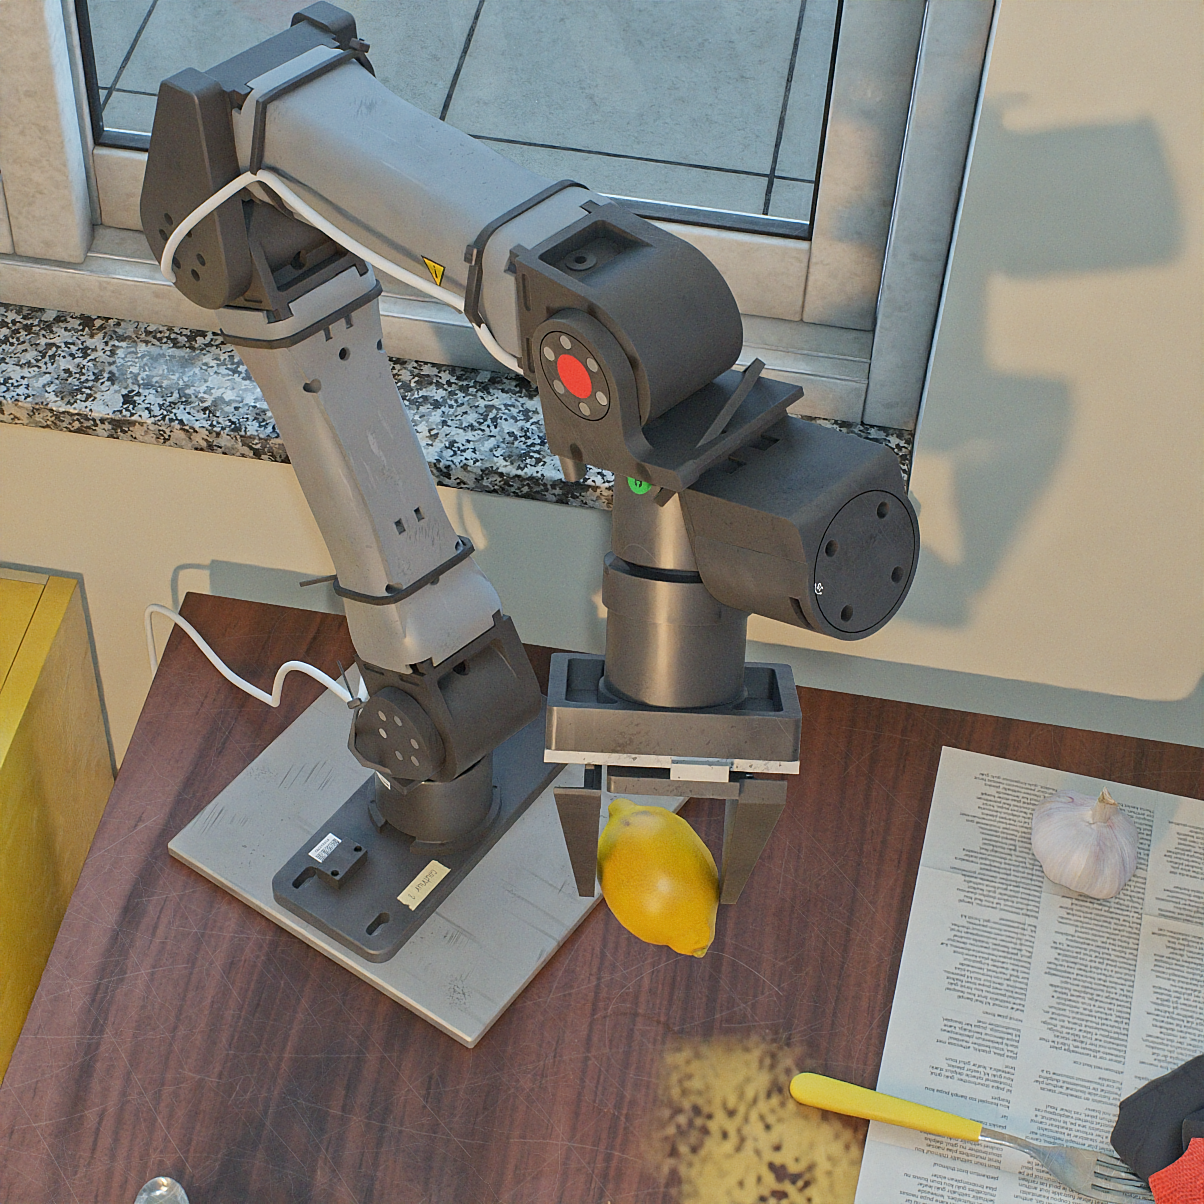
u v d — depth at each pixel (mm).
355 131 979
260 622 1392
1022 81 1116
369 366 1113
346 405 1109
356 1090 1195
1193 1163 1146
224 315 1101
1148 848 1310
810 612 884
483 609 1168
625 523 950
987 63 1135
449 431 1330
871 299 1331
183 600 1402
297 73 1004
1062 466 1290
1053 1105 1204
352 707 1216
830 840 1307
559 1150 1178
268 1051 1208
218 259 1049
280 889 1248
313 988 1233
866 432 1342
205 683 1361
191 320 1370
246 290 1074
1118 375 1237
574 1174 1170
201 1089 1192
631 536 948
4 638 1442
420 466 1141
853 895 1284
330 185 981
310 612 1399
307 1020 1221
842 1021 1232
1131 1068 1220
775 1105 1199
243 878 1264
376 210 965
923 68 1168
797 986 1245
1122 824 1268
